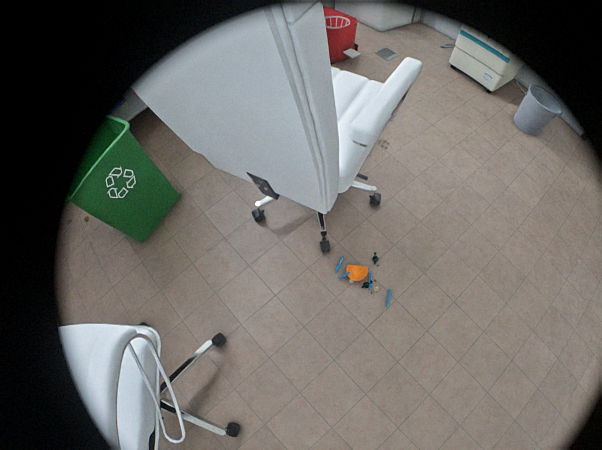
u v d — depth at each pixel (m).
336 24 1.473
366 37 1.716
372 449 0.988
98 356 0.399
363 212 1.279
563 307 1.188
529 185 1.385
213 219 1.235
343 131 0.763
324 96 0.355
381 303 1.156
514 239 1.279
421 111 1.497
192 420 0.879
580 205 1.375
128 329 0.458
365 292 1.167
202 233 1.212
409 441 1.002
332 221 1.258
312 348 1.090
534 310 1.177
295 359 1.074
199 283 1.145
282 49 0.246
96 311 1.082
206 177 1.301
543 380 1.086
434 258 1.227
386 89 0.608
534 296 1.197
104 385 0.380
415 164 1.376
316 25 0.251
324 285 1.168
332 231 1.243
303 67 0.284
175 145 1.357
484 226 1.290
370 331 1.120
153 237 1.197
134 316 1.088
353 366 1.077
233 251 1.194
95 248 1.168
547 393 1.069
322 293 1.157
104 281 1.124
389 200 1.305
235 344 1.080
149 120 1.413
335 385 1.053
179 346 1.064
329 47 1.476
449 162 1.393
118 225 0.993
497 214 1.315
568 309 1.187
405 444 0.998
